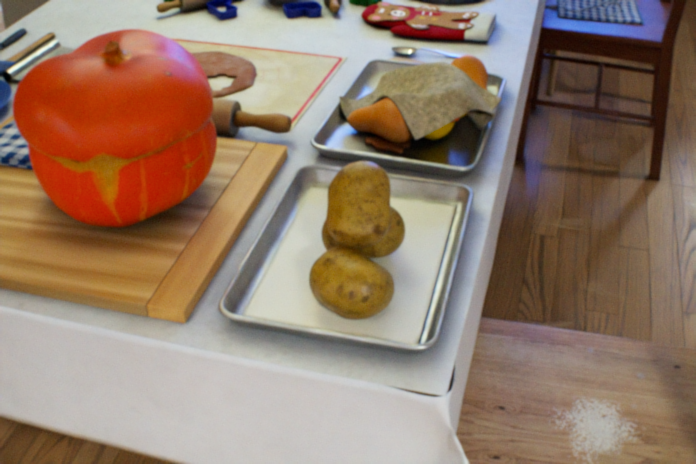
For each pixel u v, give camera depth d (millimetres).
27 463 1735
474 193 1164
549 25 2516
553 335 1382
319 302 969
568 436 1201
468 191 1126
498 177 1198
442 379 872
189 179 1037
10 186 1154
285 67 1507
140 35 1060
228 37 1632
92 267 1001
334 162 1234
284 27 1671
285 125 1262
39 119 953
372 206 938
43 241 1045
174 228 1067
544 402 1258
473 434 1209
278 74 1483
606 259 2318
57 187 996
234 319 919
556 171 2707
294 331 915
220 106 1272
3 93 1414
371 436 913
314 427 930
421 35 1603
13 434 1802
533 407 1251
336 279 916
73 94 956
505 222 2471
